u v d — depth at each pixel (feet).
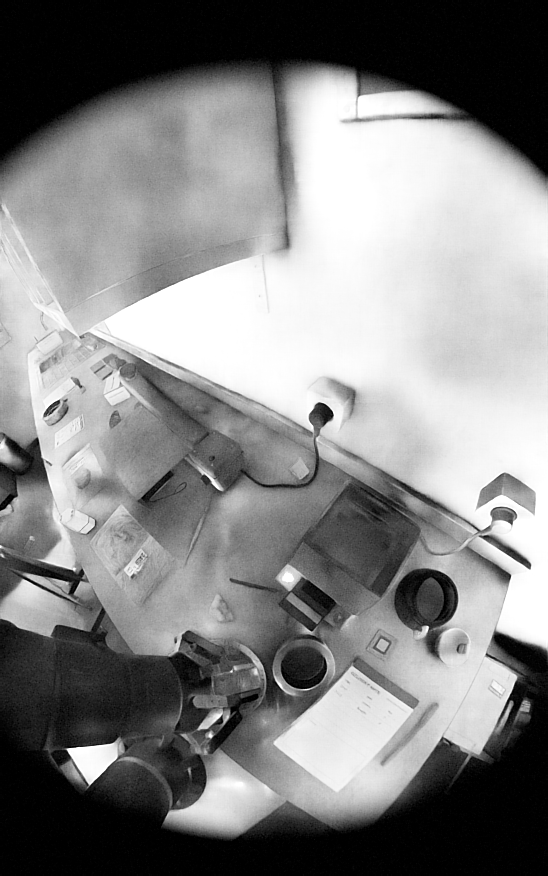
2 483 5.048
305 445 1.767
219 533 1.486
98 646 0.425
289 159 0.477
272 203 0.598
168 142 0.279
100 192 0.277
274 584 1.261
